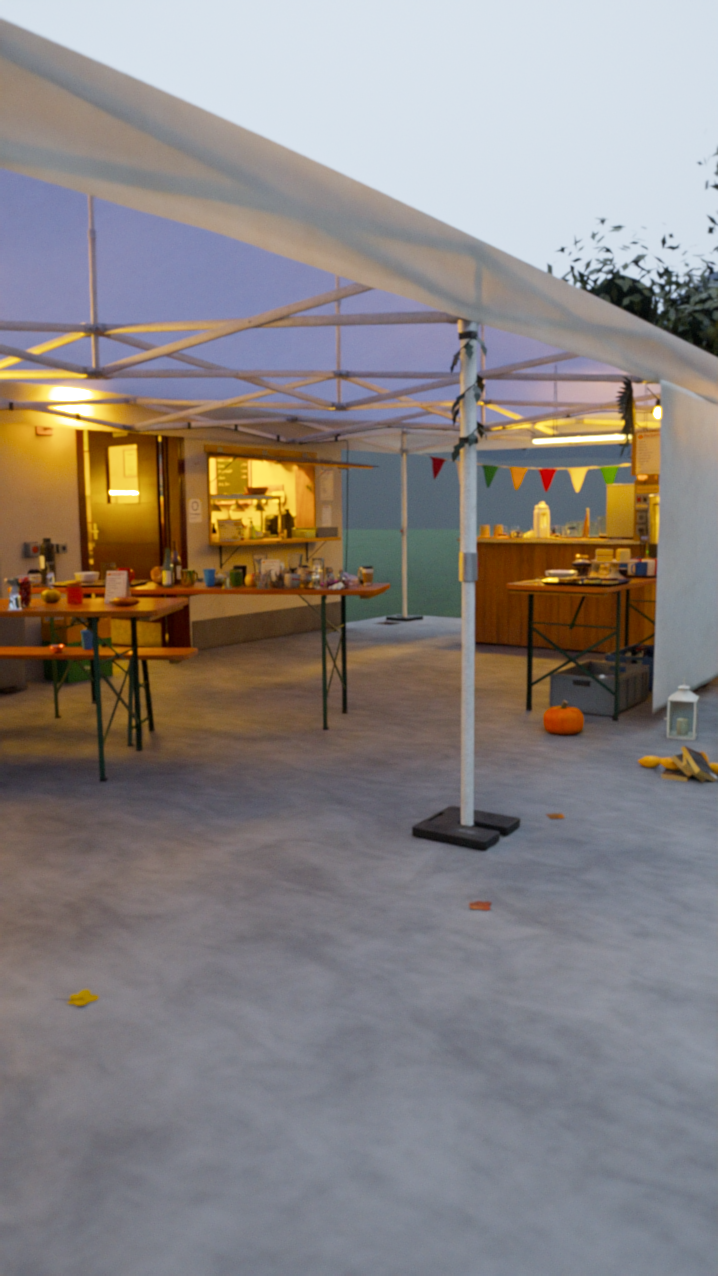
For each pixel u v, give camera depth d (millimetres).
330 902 2799
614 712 5211
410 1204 1541
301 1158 1661
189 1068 1945
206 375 4884
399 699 5879
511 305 3341
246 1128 1747
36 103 1722
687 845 3229
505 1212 1518
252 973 2362
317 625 9436
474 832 3290
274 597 8886
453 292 3016
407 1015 2152
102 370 4268
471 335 3144
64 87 1766
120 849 3262
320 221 2429
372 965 2399
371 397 5685
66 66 1770
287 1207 1537
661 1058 1954
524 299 3404
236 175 2159
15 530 6554
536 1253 1426
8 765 4388
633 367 4384
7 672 6215
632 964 2377
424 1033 2074
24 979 2329
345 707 5498
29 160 1721
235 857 3180
